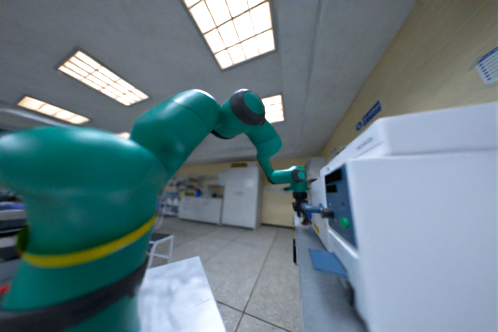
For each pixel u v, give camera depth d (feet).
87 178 0.322
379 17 2.068
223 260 4.540
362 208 0.490
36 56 3.754
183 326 0.614
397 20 2.096
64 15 2.830
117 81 4.516
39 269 0.379
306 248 1.152
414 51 1.953
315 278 0.743
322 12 2.034
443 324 0.356
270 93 4.835
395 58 2.308
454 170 0.431
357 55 2.637
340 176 0.621
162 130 0.644
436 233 0.406
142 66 3.946
